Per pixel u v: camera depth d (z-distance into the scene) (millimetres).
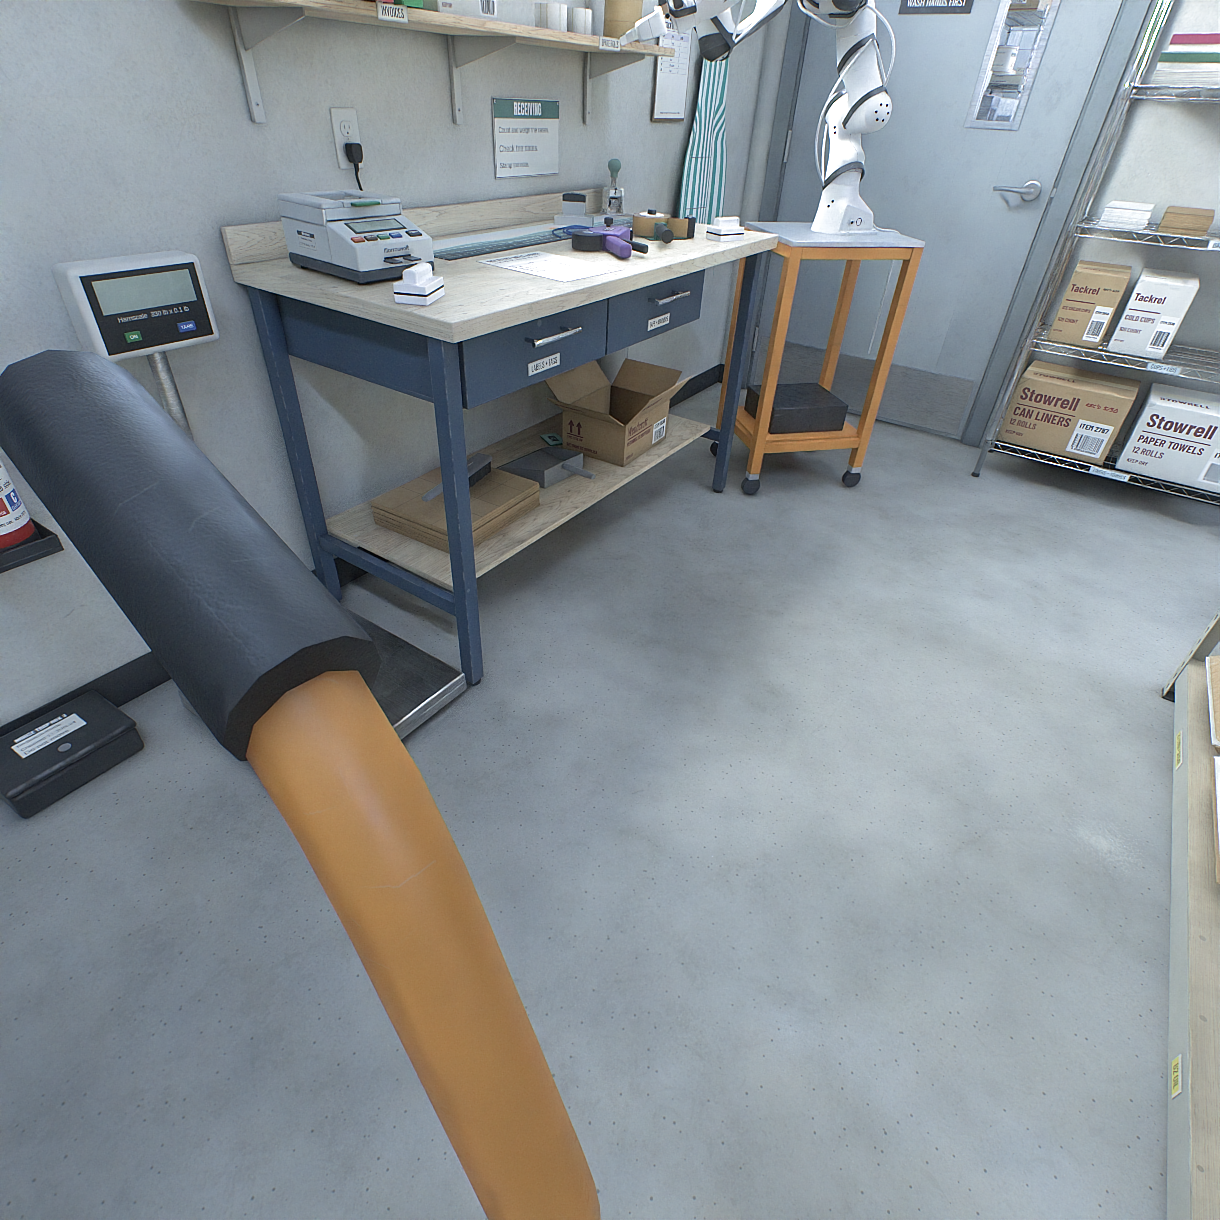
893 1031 1165
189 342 1387
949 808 1541
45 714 1528
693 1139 1032
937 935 1303
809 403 2661
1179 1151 974
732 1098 1076
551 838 1432
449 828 1440
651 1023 1156
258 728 132
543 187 2206
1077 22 2435
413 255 1459
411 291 1301
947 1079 1112
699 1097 1075
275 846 1389
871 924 1314
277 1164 988
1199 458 2534
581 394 2373
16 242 1223
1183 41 2143
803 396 2722
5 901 1278
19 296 1251
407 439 2116
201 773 1526
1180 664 1845
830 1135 1044
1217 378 2653
